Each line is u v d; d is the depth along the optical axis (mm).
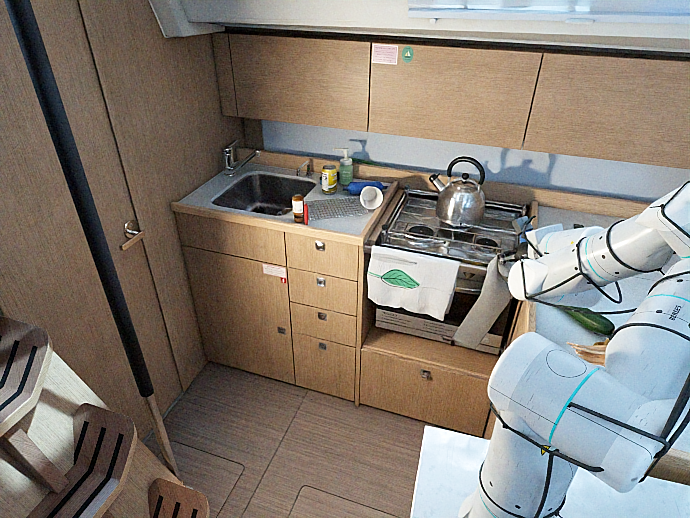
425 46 1700
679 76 1498
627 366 606
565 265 987
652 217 775
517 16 1270
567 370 602
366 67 1808
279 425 2110
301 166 2080
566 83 1613
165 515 1424
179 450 2003
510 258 1346
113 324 1731
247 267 1961
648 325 633
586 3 1198
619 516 871
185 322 2169
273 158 2248
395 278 1717
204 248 1987
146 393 1343
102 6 1429
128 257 1739
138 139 1673
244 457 1977
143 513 1424
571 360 616
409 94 1807
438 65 1718
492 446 718
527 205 1957
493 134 1781
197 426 2104
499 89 1693
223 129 2166
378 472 1923
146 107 1681
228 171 2163
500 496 719
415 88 1788
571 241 1120
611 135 1650
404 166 2157
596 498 899
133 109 1624
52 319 1473
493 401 670
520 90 1672
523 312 1465
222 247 1948
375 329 2094
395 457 1980
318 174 2197
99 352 1691
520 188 1930
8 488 1187
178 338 2126
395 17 1417
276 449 2009
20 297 1354
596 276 935
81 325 1588
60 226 1436
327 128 2185
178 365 2166
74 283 1527
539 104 1675
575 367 605
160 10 1620
